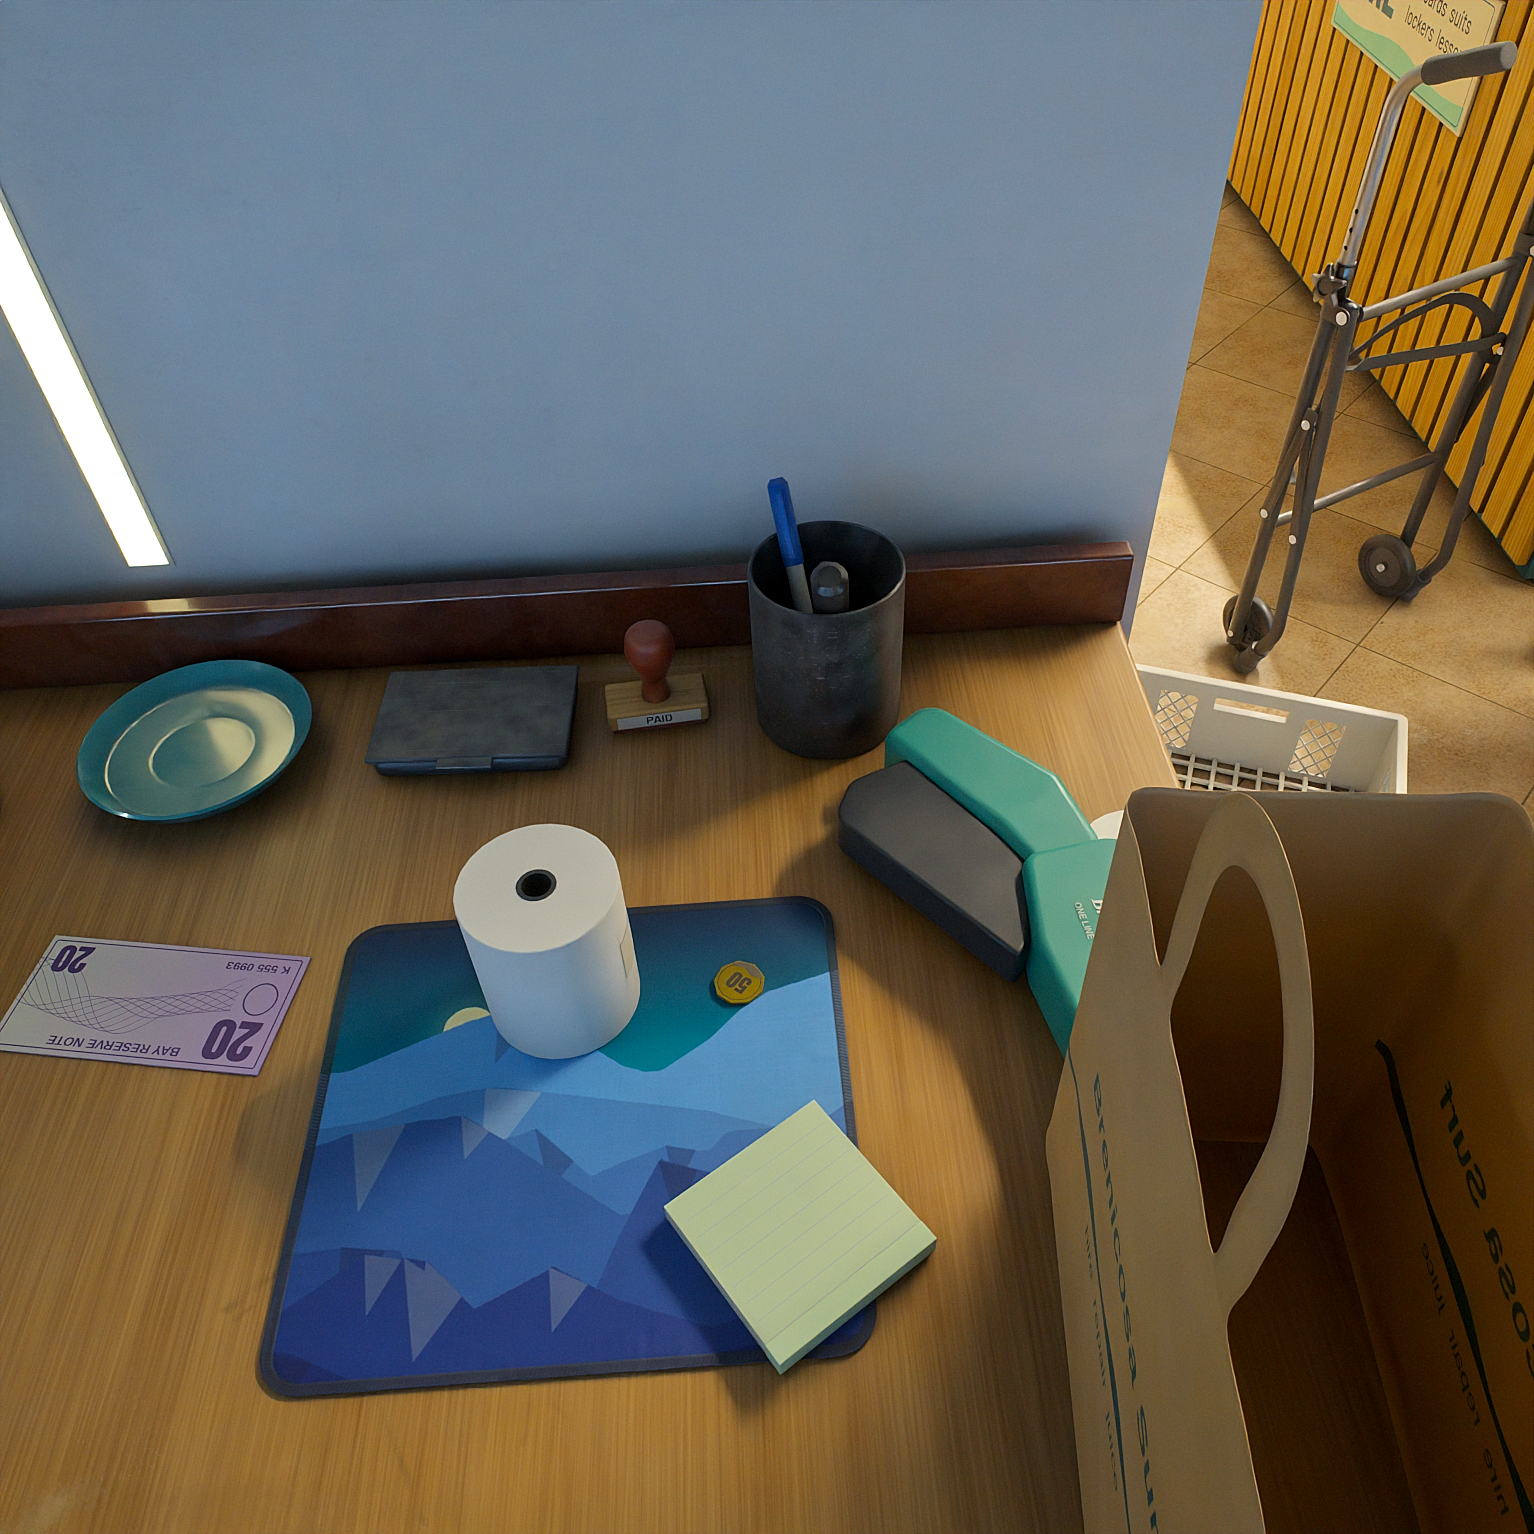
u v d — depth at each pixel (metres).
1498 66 1.351
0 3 0.536
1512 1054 0.375
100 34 0.545
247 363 0.655
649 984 0.593
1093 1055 0.432
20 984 0.609
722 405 0.685
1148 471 0.727
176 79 0.559
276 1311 0.494
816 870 0.638
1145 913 0.356
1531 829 0.368
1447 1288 0.414
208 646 0.741
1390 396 2.556
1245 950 0.437
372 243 0.614
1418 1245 0.435
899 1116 0.543
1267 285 2.996
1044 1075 0.554
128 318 0.635
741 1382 0.471
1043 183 0.609
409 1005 0.590
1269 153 3.056
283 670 0.730
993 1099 0.547
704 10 0.550
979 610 0.748
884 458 0.713
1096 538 0.759
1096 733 0.697
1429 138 2.356
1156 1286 0.337
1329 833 0.392
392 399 0.673
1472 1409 0.396
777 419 0.692
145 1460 0.460
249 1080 0.568
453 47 0.555
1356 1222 0.491
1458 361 2.322
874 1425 0.459
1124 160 0.603
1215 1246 0.499
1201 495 2.422
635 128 0.583
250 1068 0.571
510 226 0.612
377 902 0.635
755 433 0.698
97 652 0.740
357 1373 0.477
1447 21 2.260
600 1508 0.444
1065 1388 0.465
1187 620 2.171
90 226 0.603
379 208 0.603
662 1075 0.559
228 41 0.550
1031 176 0.606
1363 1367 0.466
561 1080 0.560
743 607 0.738
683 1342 0.480
